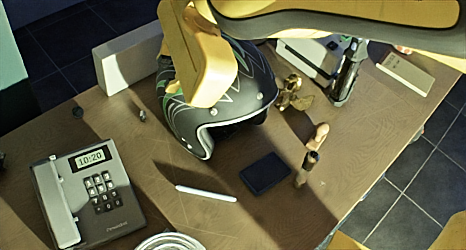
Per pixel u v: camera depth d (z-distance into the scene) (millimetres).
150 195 797
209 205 802
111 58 870
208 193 807
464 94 2665
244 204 814
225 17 317
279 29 304
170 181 826
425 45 247
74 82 2217
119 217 726
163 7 553
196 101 475
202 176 845
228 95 704
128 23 2636
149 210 775
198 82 457
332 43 1003
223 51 473
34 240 692
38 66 2263
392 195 2002
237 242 757
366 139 978
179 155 872
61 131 867
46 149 829
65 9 2665
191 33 479
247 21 308
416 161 2179
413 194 2023
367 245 1794
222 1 310
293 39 1062
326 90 1075
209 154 810
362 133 990
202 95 470
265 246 758
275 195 838
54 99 2114
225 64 461
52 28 2511
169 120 799
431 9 236
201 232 760
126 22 2641
